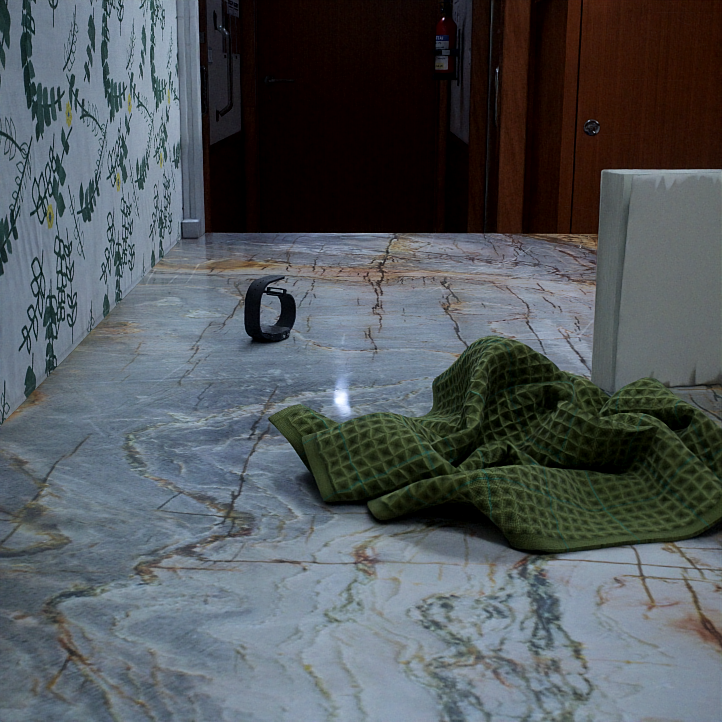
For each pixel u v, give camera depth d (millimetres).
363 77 4859
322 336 1064
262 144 4944
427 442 651
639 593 546
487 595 544
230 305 1200
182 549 595
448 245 1606
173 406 845
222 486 684
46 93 915
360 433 663
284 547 598
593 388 760
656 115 2371
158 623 515
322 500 663
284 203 5015
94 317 1096
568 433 668
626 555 588
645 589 550
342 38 4815
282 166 4970
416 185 4985
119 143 1212
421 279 1350
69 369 946
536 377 711
